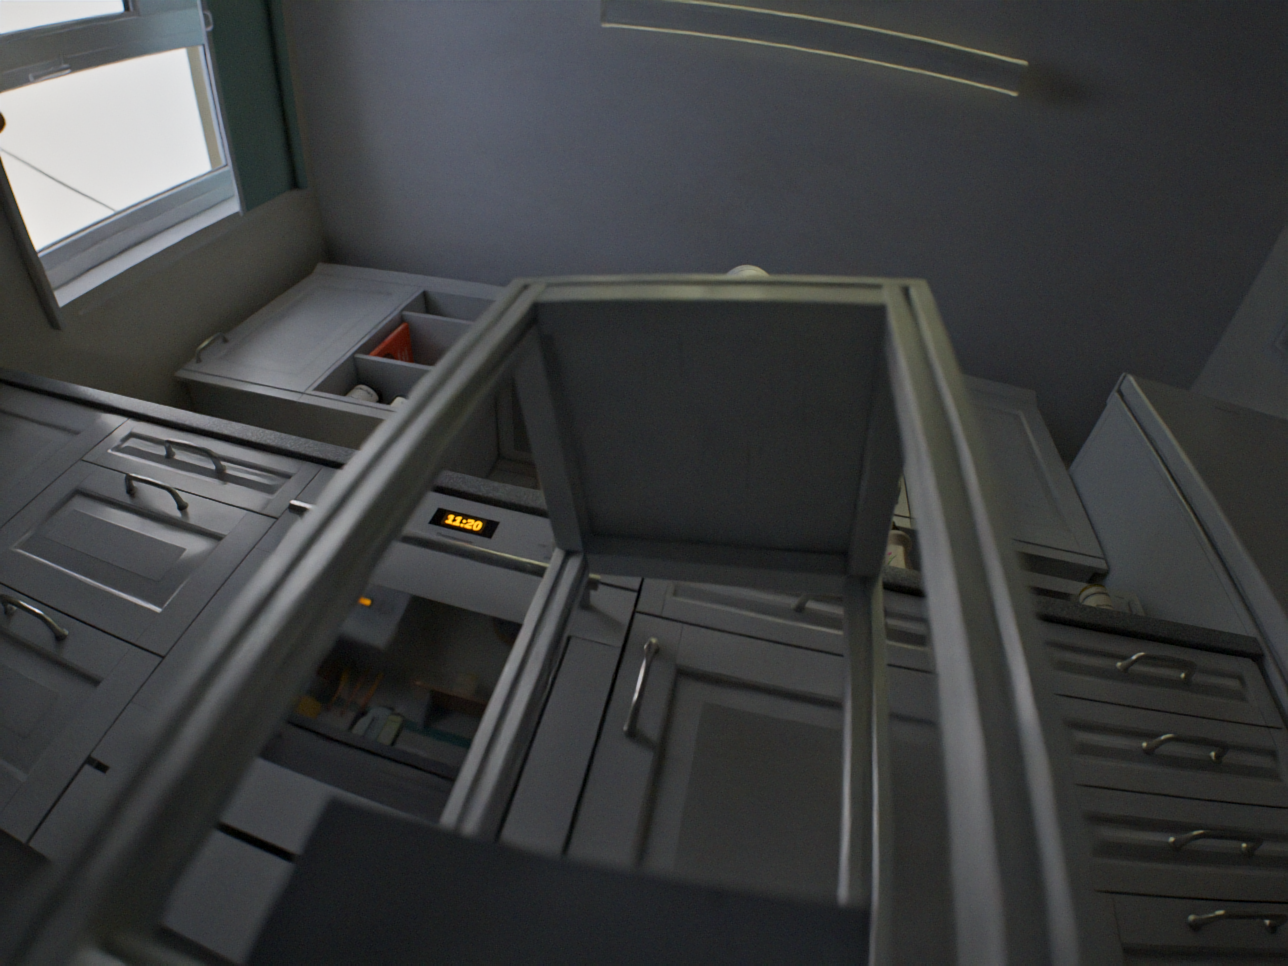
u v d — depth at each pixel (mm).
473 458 1817
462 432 477
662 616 907
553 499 748
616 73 1825
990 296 1986
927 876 642
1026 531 1491
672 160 1963
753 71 1738
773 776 733
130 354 1626
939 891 628
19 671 713
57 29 1225
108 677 730
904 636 910
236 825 619
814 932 230
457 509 1031
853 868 470
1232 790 708
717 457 704
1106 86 1502
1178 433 1279
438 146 2088
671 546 790
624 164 2005
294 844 614
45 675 719
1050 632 921
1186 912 589
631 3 1626
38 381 1199
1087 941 157
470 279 2403
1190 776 728
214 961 559
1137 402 1419
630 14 1644
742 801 707
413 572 924
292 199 2161
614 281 600
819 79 1709
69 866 201
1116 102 1519
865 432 640
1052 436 2243
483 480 1074
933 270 1984
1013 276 1924
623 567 796
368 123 2077
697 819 688
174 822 231
